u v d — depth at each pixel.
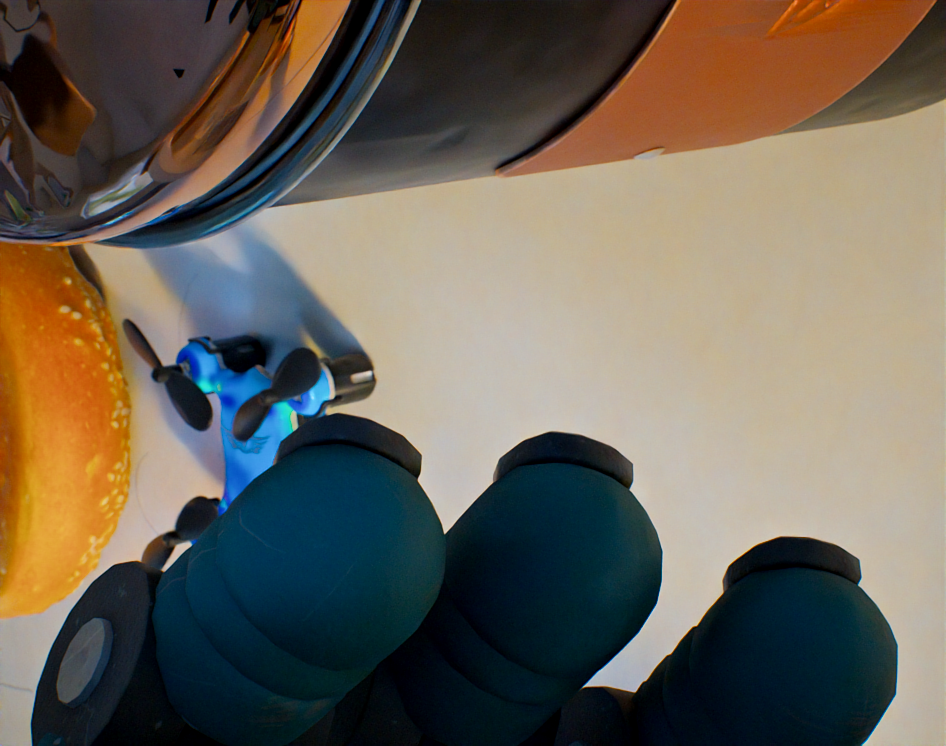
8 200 0.200
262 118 0.184
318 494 0.126
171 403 0.431
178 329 0.425
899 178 0.297
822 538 0.317
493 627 0.136
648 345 0.336
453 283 0.365
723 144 0.257
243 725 0.131
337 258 0.387
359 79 0.185
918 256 0.297
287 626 0.126
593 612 0.135
